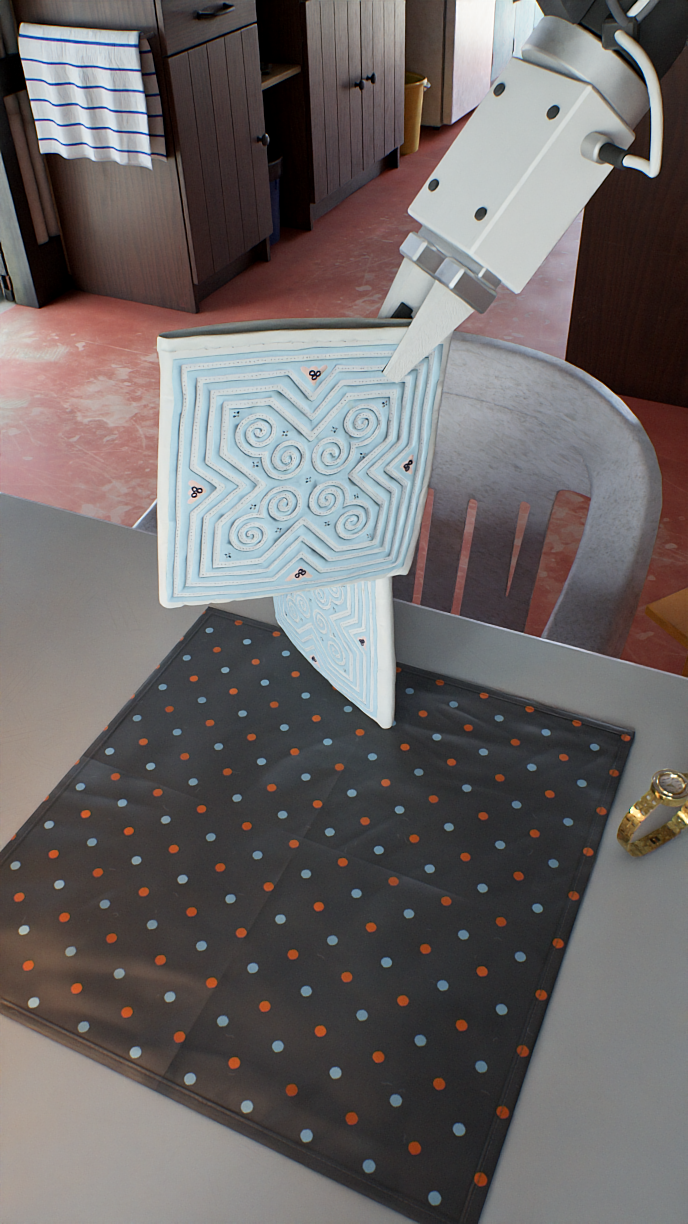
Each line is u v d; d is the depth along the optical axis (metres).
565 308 2.900
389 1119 0.512
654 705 0.726
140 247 2.905
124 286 3.024
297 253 3.294
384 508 0.538
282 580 0.536
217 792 0.678
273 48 3.108
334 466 0.505
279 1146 0.504
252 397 0.467
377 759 0.695
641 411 2.441
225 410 0.467
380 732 0.714
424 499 0.552
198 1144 0.508
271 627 0.805
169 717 0.733
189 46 2.561
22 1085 0.534
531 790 0.670
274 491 0.500
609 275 2.333
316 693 0.746
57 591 0.852
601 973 0.570
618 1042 0.540
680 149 2.100
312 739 0.712
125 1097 0.527
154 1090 0.528
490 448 1.077
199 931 0.598
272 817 0.661
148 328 2.899
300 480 0.502
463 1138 0.504
